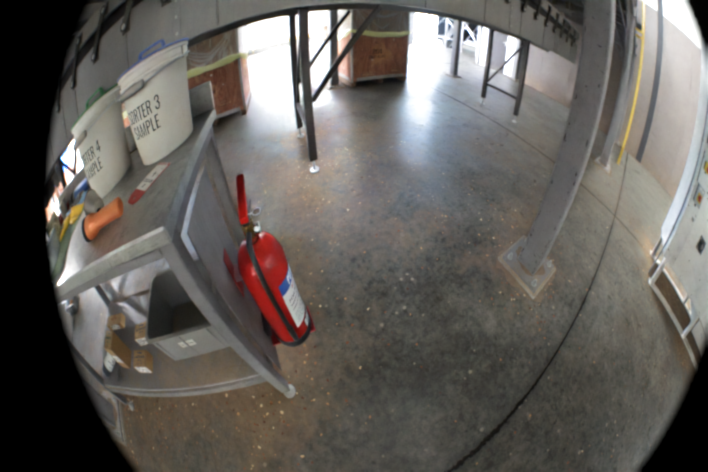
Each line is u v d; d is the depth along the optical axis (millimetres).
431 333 1001
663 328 534
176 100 370
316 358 882
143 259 226
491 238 1453
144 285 873
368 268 1274
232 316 698
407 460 570
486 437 605
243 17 1030
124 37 466
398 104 3295
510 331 971
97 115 165
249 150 2249
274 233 1417
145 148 325
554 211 979
